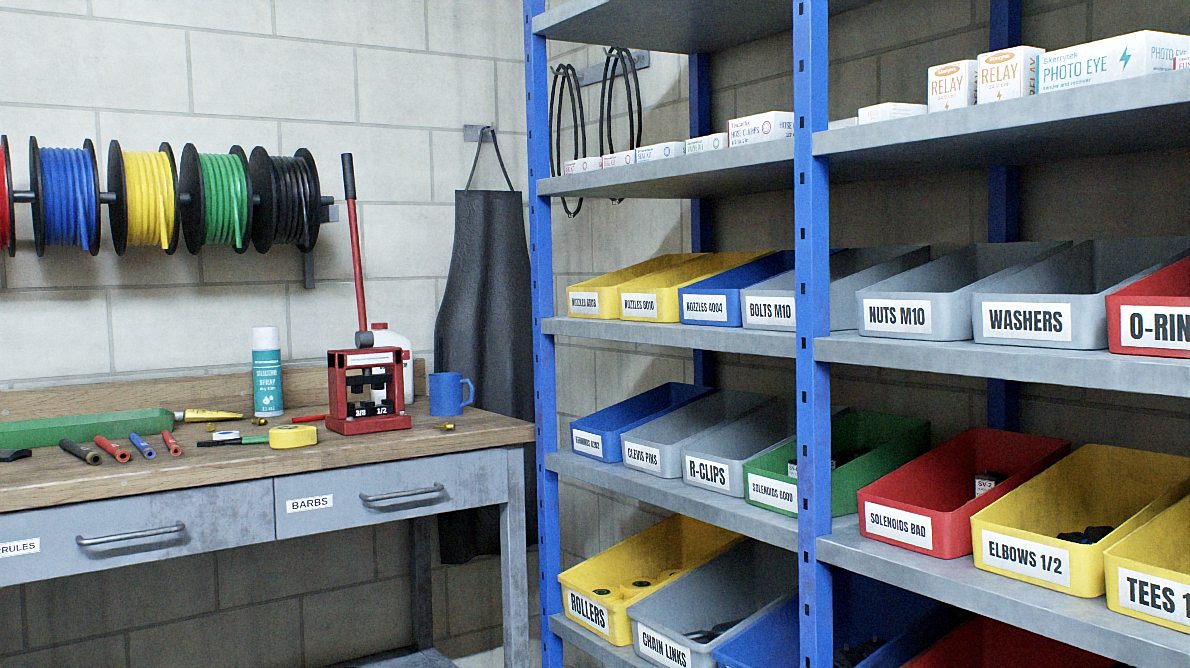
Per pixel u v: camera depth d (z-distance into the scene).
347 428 2.107
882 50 1.848
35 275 2.273
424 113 2.740
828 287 1.403
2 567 1.702
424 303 2.765
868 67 1.878
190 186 2.258
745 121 1.563
